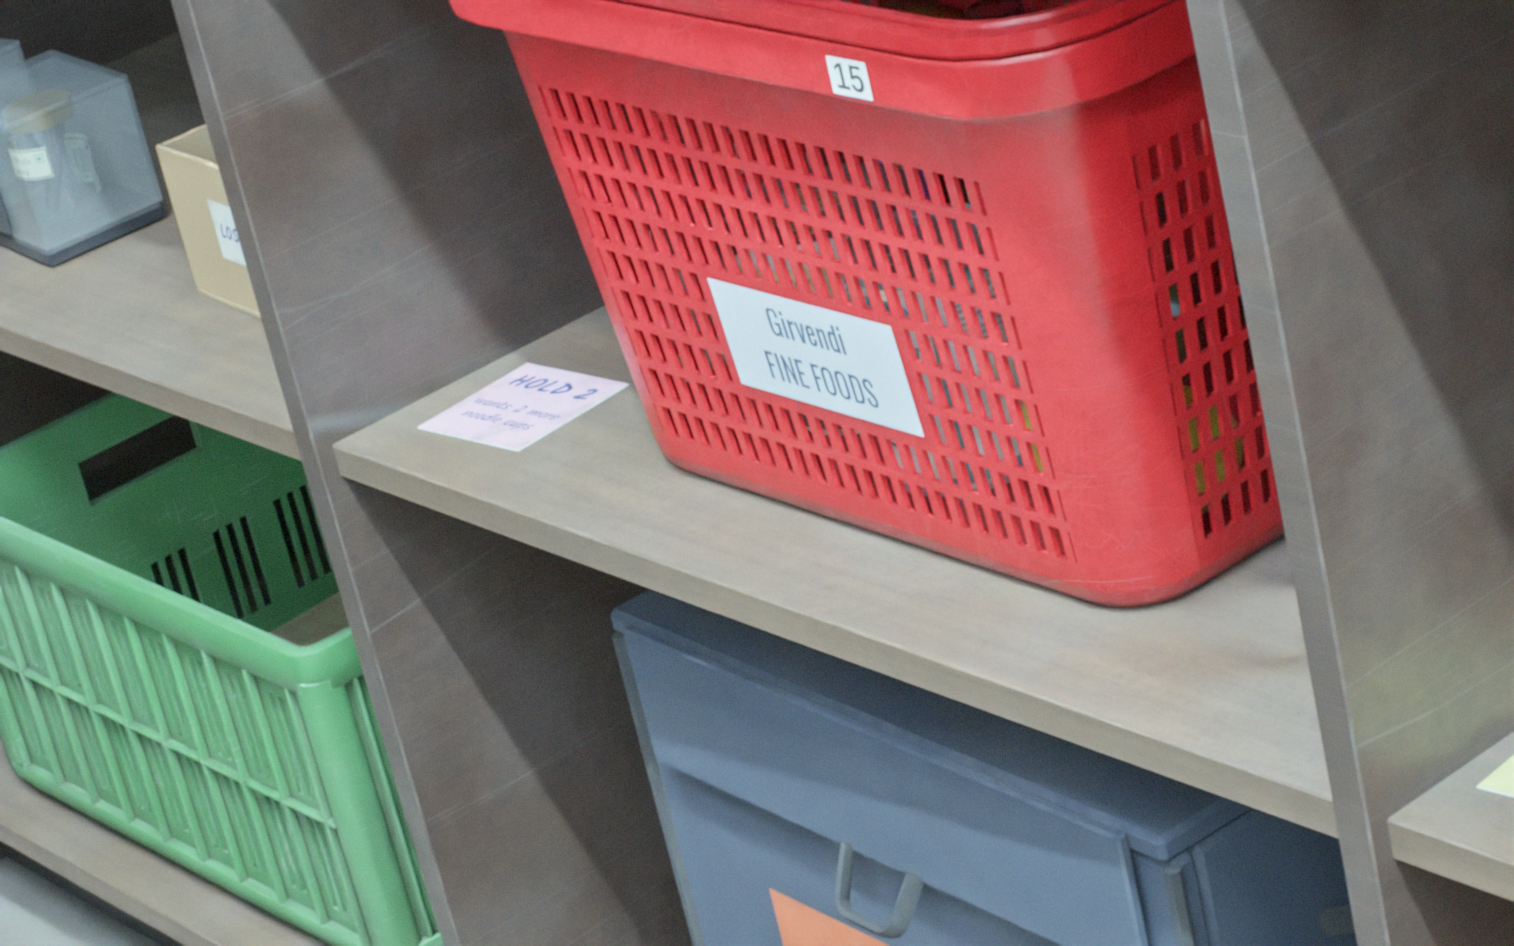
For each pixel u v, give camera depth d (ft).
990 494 5.717
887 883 6.262
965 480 5.736
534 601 7.100
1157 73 5.260
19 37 8.857
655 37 5.649
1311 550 4.838
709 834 6.667
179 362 7.264
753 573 5.999
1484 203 4.886
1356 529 4.857
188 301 7.533
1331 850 5.788
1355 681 4.911
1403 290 4.826
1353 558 4.864
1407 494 4.902
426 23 6.723
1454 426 4.931
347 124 6.667
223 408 7.037
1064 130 5.249
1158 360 5.447
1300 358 4.738
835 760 6.160
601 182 6.329
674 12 5.605
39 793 8.777
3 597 8.435
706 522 6.191
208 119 6.551
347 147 6.676
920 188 5.458
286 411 6.948
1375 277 4.791
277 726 7.654
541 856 7.222
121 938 8.798
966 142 5.314
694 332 6.101
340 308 6.731
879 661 5.748
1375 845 4.995
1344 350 4.782
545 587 7.109
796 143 5.629
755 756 6.356
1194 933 5.647
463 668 7.034
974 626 5.698
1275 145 4.644
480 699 7.070
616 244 6.140
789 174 5.677
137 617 7.889
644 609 6.564
